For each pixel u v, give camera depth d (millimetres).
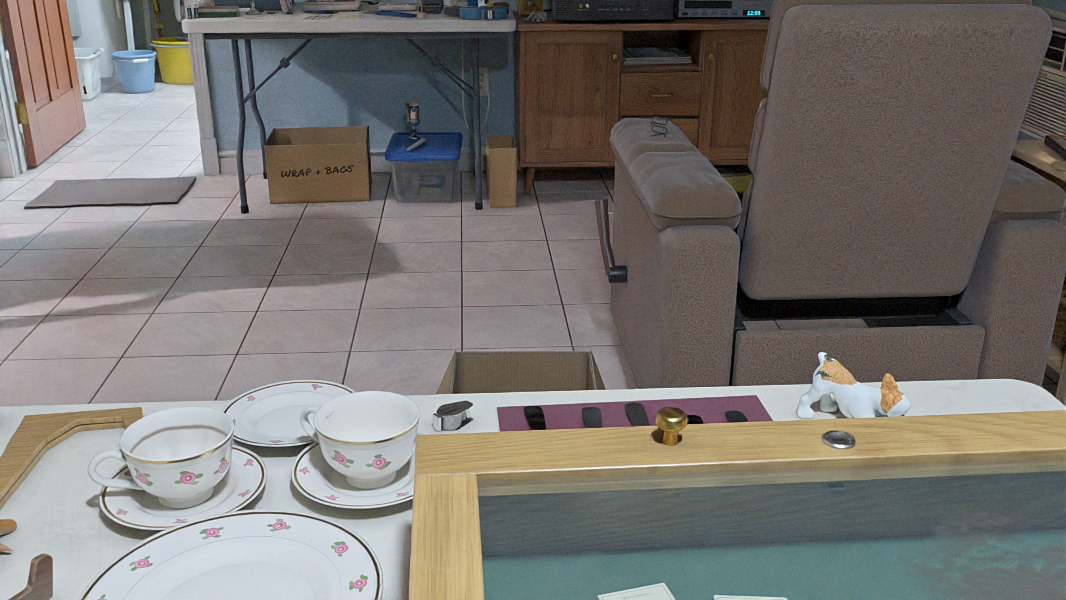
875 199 2067
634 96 4167
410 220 4007
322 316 3124
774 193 2047
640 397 1037
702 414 1000
